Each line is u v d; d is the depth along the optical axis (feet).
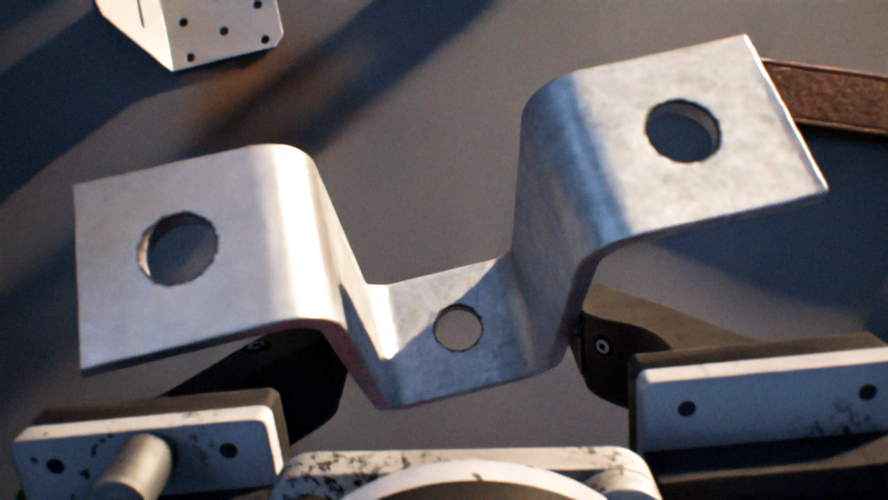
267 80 1.204
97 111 1.216
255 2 1.224
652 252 1.143
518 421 1.124
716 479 0.355
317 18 1.215
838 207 1.137
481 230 1.161
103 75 1.223
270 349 0.539
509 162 1.171
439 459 0.323
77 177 1.205
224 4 1.216
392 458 0.324
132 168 1.202
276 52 1.212
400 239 1.166
